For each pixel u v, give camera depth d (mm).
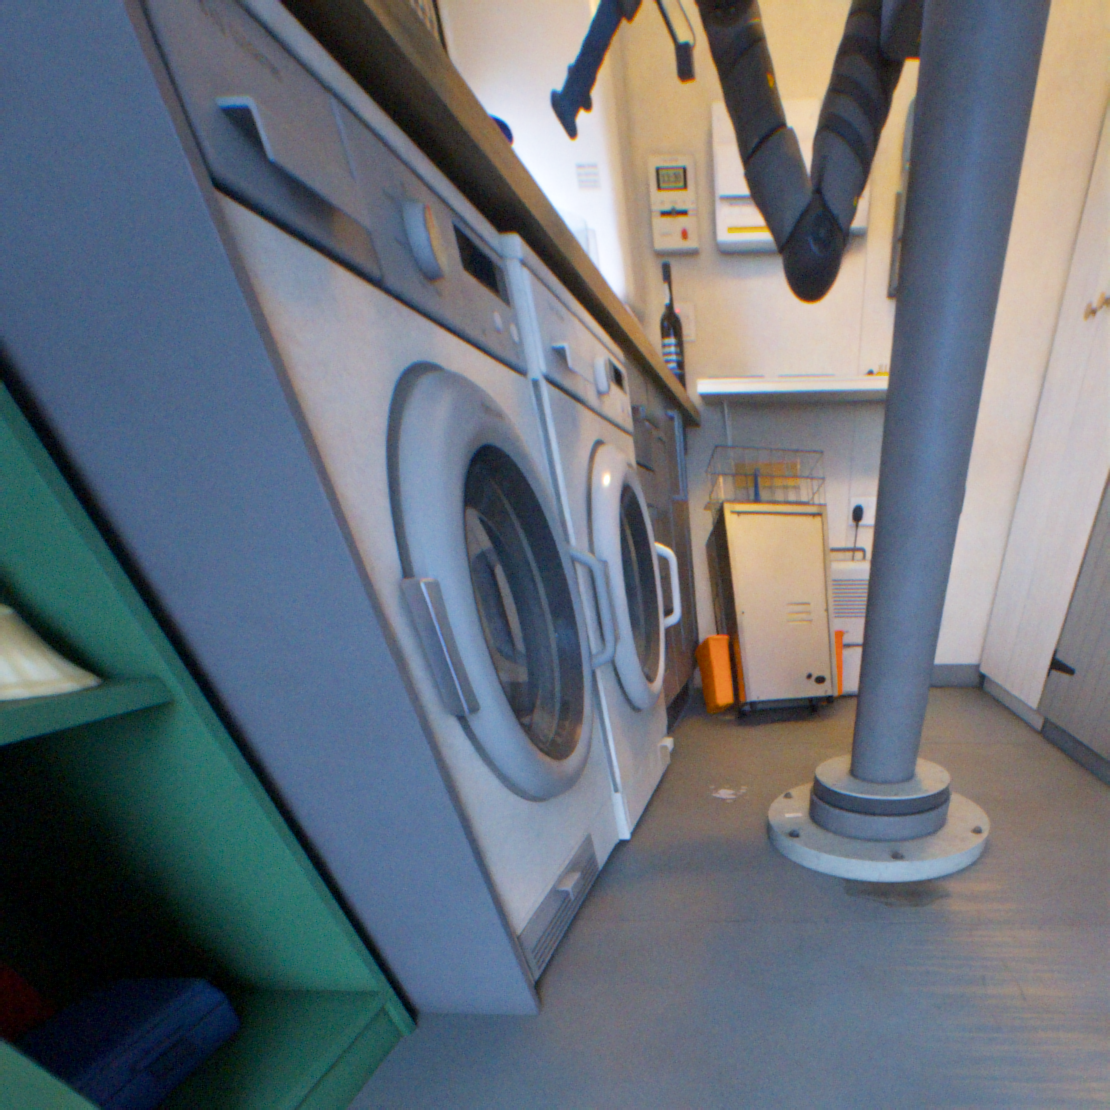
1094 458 1584
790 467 2087
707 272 1792
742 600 1874
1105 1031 780
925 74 642
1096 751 1546
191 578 466
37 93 312
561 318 822
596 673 1030
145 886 626
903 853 1121
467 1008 815
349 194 425
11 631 403
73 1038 555
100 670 473
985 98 628
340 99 451
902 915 1026
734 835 1311
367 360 482
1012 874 1146
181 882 620
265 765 575
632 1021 806
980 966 901
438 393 533
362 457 479
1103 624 1526
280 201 394
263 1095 591
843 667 2335
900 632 984
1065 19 1483
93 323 371
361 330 475
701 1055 752
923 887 1106
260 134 357
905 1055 748
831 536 2233
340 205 417
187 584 469
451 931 717
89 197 336
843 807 1159
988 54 610
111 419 402
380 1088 712
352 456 468
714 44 710
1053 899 1065
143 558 458
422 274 546
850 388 1821
